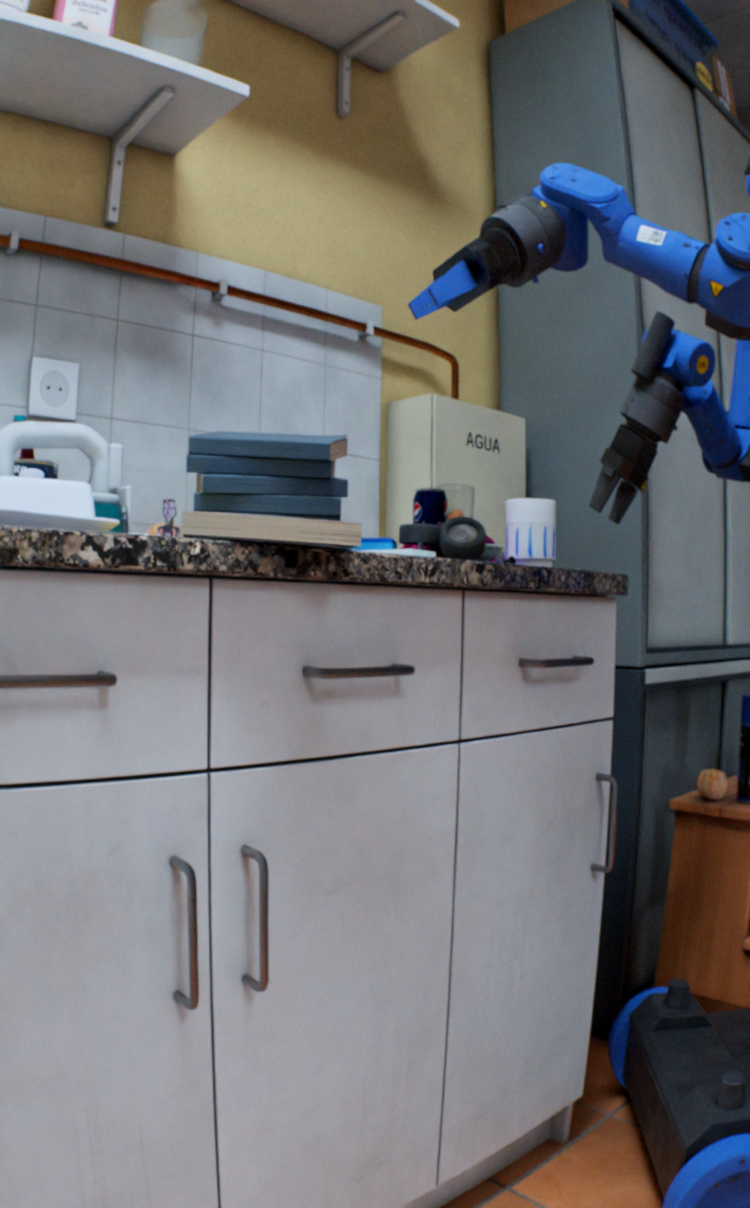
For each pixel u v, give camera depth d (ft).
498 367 6.605
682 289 3.107
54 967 2.388
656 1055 4.032
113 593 2.541
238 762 2.832
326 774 3.073
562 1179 3.932
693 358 3.944
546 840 3.930
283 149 5.249
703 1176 2.963
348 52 5.444
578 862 4.114
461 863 3.543
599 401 5.781
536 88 6.151
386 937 3.269
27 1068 2.306
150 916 2.609
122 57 3.652
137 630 2.594
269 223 5.190
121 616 2.559
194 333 4.824
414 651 3.351
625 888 5.502
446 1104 3.524
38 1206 2.283
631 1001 4.810
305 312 5.227
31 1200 2.269
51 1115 2.346
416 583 3.269
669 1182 3.303
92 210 4.408
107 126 4.312
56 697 2.420
